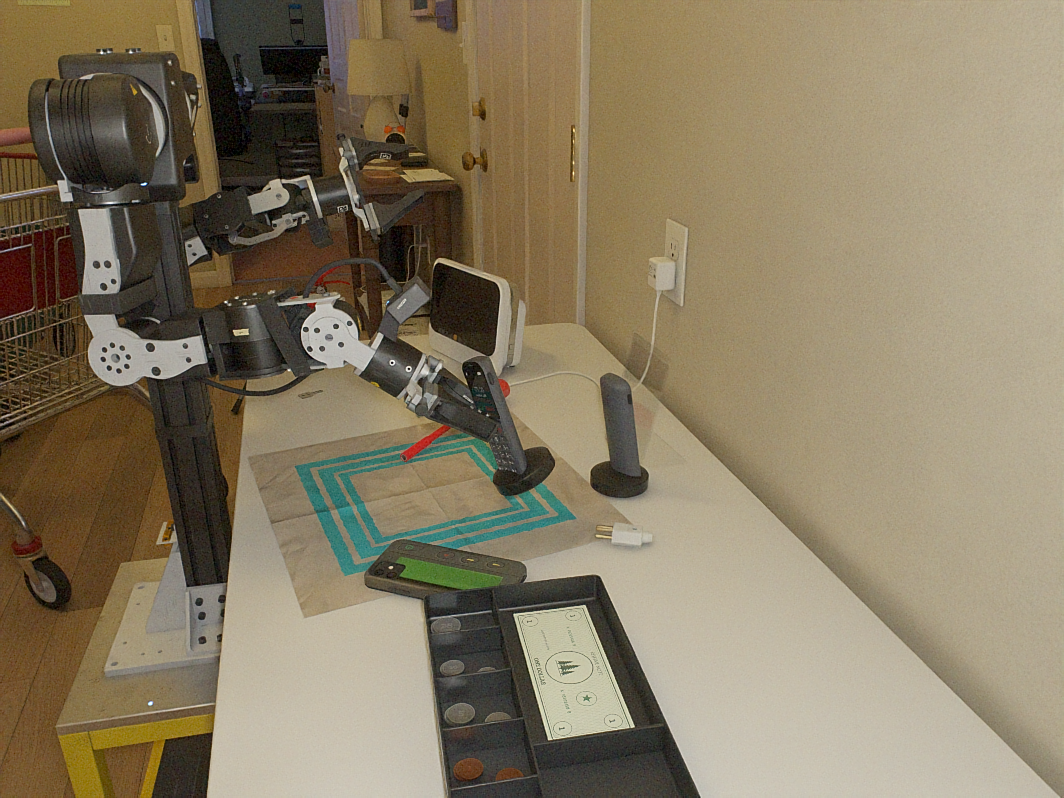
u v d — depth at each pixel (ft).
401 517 3.303
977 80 2.205
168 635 3.983
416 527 3.236
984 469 2.324
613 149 4.771
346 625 2.712
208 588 3.952
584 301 5.553
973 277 2.289
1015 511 2.234
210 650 3.859
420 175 9.536
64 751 3.565
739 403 3.648
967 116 2.250
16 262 6.474
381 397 4.380
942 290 2.407
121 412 10.183
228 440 9.481
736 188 3.477
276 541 3.157
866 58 2.616
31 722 5.640
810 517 3.199
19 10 12.886
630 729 2.047
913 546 2.645
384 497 3.431
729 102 3.459
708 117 3.646
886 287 2.639
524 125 6.574
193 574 3.960
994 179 2.185
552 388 4.479
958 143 2.291
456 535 3.182
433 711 2.370
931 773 2.167
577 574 2.959
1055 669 2.162
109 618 4.152
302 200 4.074
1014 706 2.310
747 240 3.436
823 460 3.075
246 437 3.959
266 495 3.462
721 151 3.567
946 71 2.305
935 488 2.521
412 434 3.975
